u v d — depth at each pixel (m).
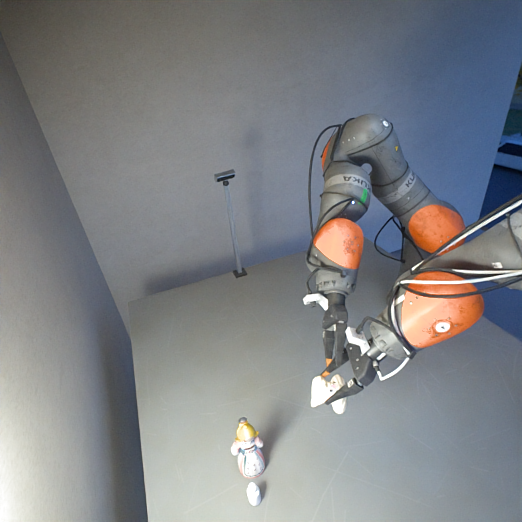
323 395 0.802
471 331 1.270
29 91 1.776
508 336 1.230
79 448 0.921
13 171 1.132
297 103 2.311
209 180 2.349
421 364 1.177
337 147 1.073
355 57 2.302
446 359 1.181
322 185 2.696
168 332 1.470
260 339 1.369
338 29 2.176
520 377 1.090
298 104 2.316
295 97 2.286
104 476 1.049
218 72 2.049
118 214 2.239
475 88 2.775
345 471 0.924
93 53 1.795
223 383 1.213
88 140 1.977
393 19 2.270
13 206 1.022
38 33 1.682
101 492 0.978
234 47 2.016
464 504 0.830
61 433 0.837
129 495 1.254
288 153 2.462
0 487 0.541
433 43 2.455
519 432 0.952
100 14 1.731
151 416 1.139
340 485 0.898
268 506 0.878
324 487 0.898
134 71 1.897
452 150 3.005
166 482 0.958
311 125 2.422
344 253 0.874
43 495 0.661
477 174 3.262
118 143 2.040
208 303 1.601
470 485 0.861
